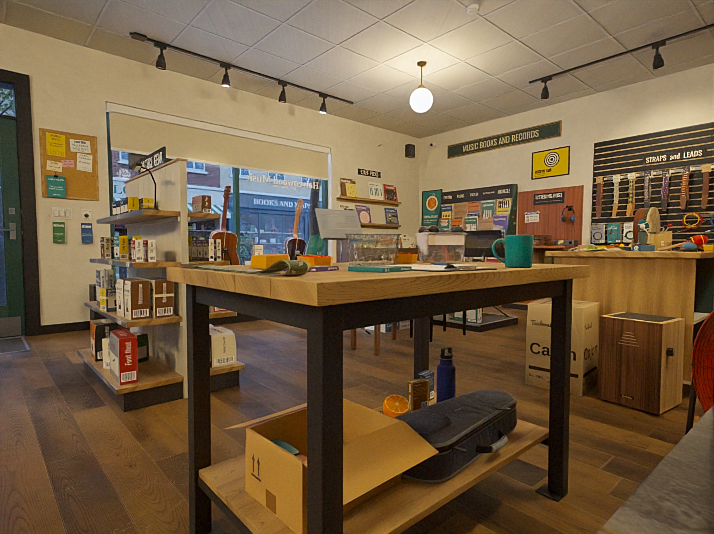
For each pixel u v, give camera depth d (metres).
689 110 4.907
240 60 4.640
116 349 2.285
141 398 2.277
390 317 0.879
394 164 7.428
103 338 2.742
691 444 0.321
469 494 1.485
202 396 1.245
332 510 0.783
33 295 4.151
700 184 4.838
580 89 5.481
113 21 3.887
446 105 6.061
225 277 0.948
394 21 3.840
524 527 1.315
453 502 1.438
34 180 4.121
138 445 1.852
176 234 2.419
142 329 3.002
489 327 4.456
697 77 4.849
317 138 6.316
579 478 1.596
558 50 4.411
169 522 1.336
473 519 1.350
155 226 2.700
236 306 1.024
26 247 4.101
